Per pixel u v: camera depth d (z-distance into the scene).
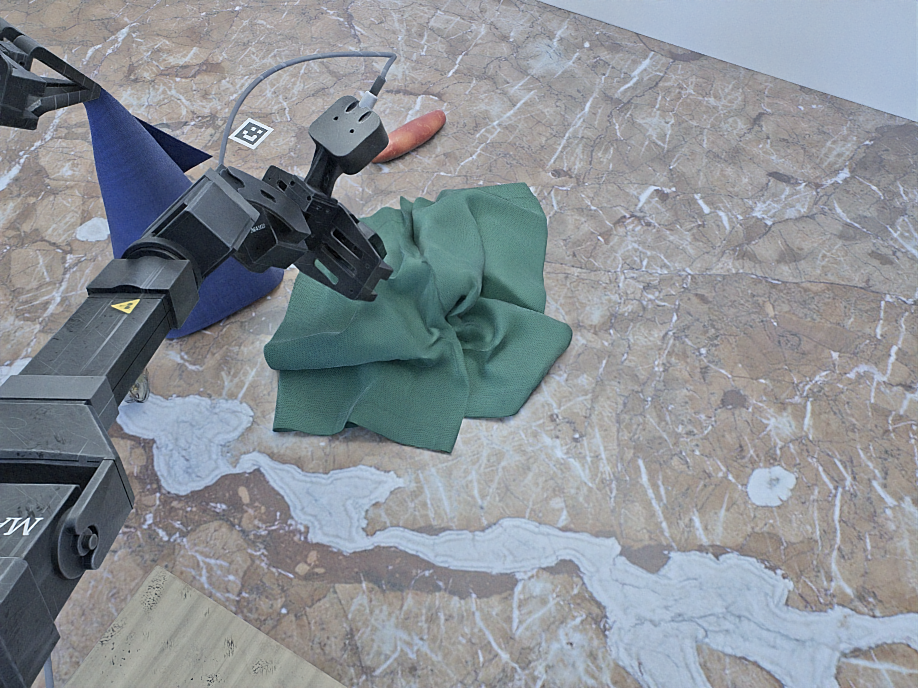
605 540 0.630
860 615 0.596
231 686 0.567
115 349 0.345
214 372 0.721
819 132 0.876
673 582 0.611
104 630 0.599
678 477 0.658
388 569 0.620
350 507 0.648
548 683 0.573
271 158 0.869
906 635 0.588
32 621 0.232
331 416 0.692
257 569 0.622
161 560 0.627
